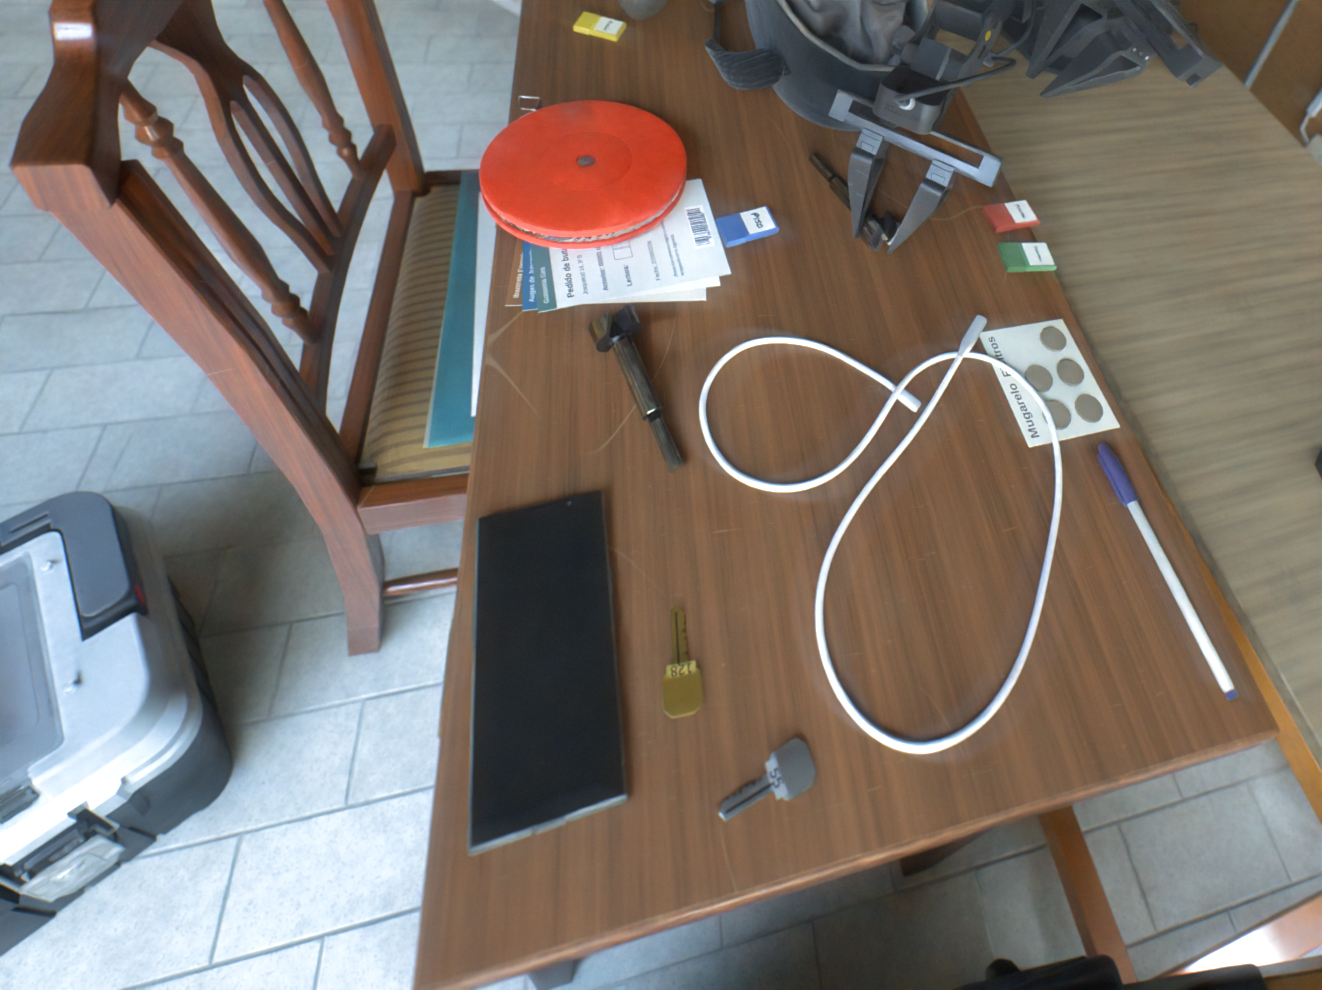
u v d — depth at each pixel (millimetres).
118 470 1121
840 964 890
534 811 394
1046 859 989
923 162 807
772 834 410
